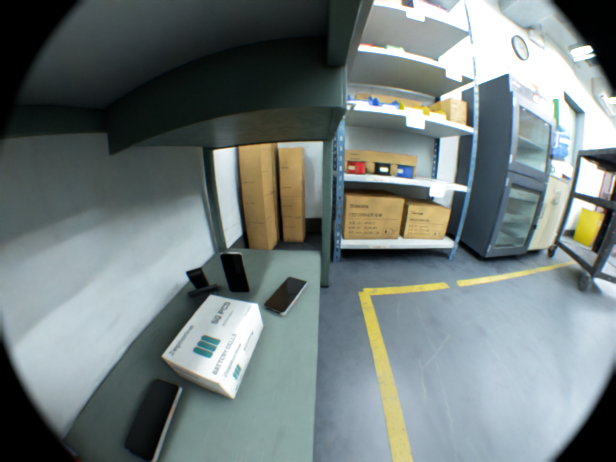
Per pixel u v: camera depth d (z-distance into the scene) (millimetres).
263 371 300
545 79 612
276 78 180
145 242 398
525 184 684
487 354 383
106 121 185
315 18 120
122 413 128
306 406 236
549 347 277
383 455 208
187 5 67
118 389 165
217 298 389
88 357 158
